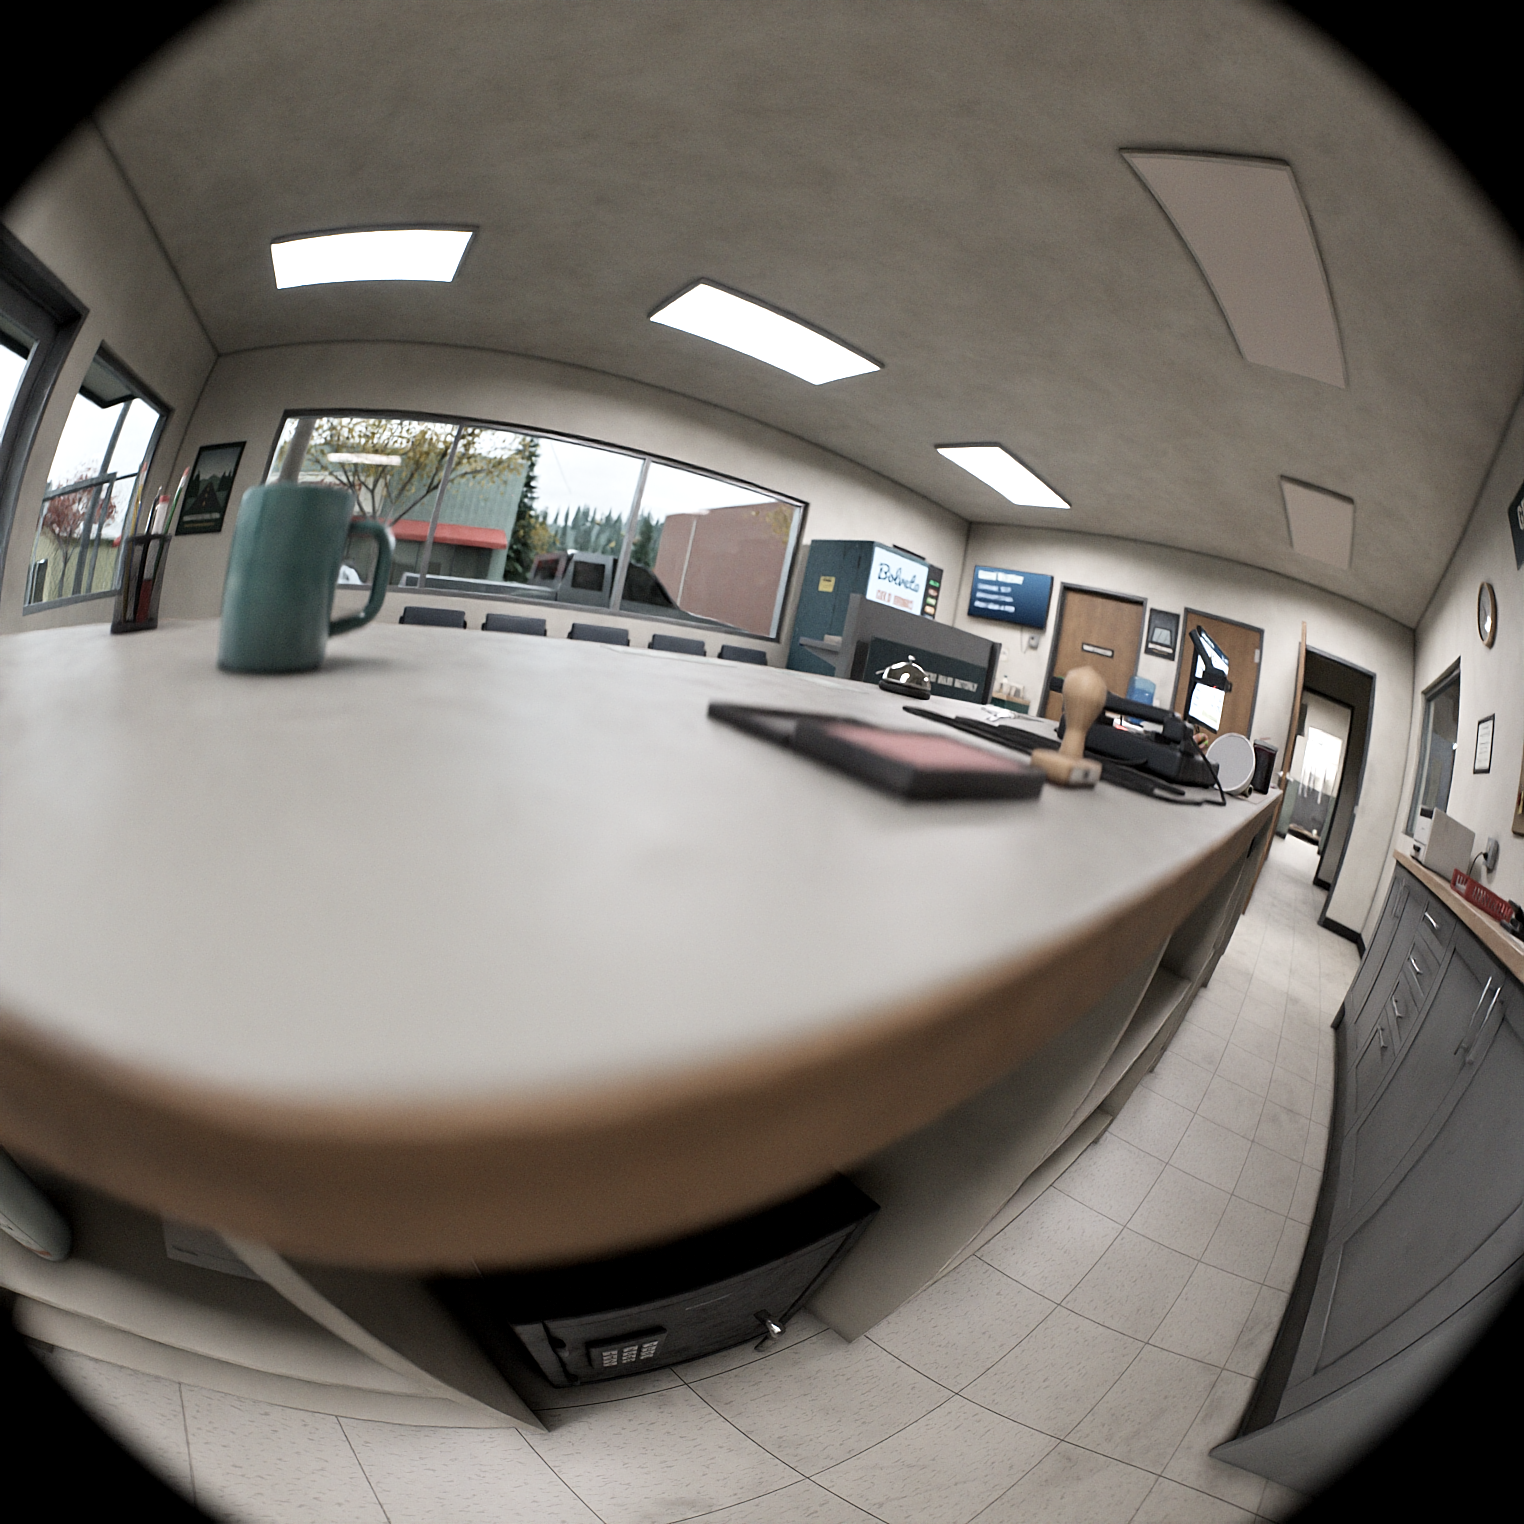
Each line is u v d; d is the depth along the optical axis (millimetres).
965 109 513
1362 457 932
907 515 5481
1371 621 2256
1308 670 4271
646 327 2745
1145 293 1145
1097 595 4901
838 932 110
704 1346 450
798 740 267
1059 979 124
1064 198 813
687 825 153
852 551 4483
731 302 2298
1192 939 968
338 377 2402
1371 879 2266
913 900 131
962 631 2863
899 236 1468
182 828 71
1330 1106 776
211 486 2060
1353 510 1378
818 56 381
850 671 2457
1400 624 1908
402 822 113
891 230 1437
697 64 448
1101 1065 385
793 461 4618
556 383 3368
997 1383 353
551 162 989
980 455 3805
